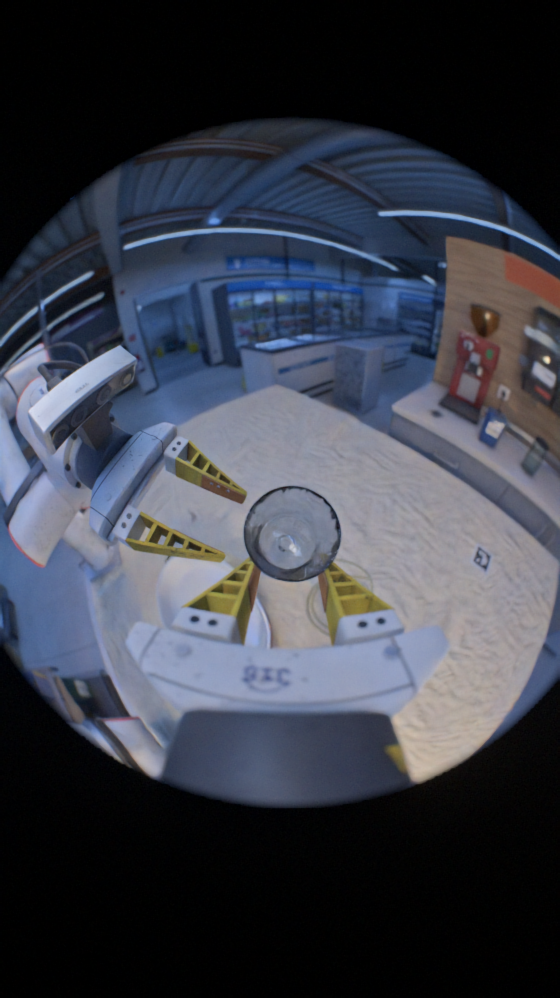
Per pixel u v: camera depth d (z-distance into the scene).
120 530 0.104
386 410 2.664
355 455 0.766
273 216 2.162
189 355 6.897
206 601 0.081
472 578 0.368
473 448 0.667
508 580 0.315
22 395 0.072
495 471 0.599
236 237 2.932
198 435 0.936
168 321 8.752
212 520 0.589
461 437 0.725
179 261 2.653
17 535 0.068
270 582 0.451
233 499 0.180
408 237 2.546
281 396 1.174
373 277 5.756
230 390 3.461
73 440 0.102
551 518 0.357
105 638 0.266
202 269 3.108
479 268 0.469
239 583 0.095
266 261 3.795
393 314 5.814
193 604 0.072
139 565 0.464
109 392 0.101
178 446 0.165
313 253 4.281
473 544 0.440
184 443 0.170
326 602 0.097
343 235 3.172
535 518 0.452
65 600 0.783
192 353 7.134
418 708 0.157
